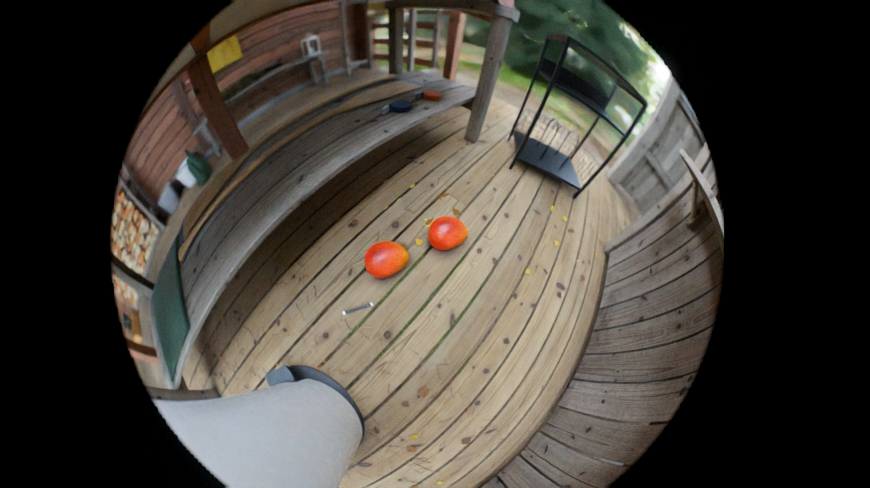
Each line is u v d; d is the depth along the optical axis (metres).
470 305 0.639
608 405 0.212
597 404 0.259
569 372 0.514
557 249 0.750
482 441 0.414
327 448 0.210
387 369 0.535
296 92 1.498
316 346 0.546
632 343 0.288
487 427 0.442
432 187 0.844
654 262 0.334
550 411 0.444
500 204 0.829
